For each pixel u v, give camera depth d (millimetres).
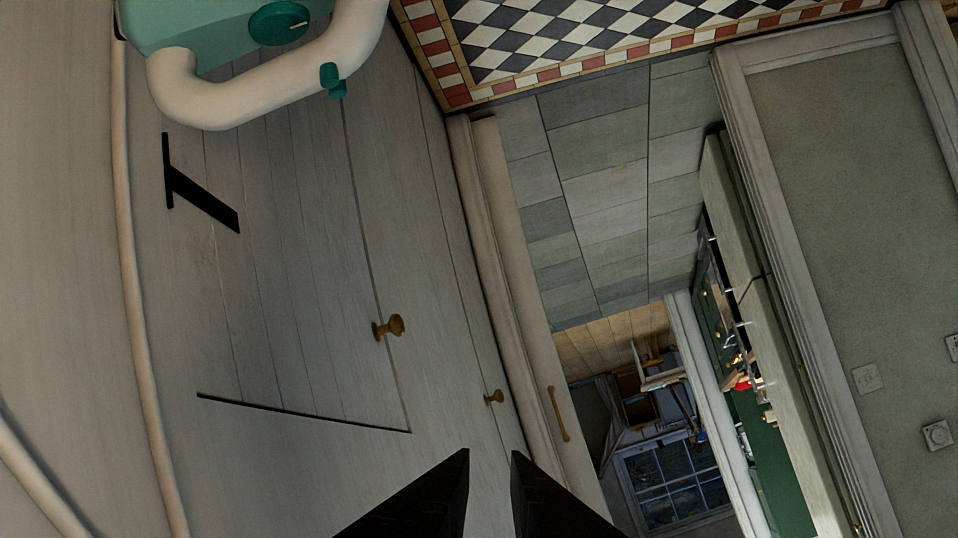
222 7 388
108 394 400
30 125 348
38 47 361
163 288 518
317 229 997
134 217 487
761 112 2908
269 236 805
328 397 876
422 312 1560
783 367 3497
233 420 593
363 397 1018
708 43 2843
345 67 430
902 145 3037
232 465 566
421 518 128
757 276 3550
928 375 2896
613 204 4158
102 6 458
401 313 1378
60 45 391
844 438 2757
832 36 3024
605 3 2319
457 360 1792
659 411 9977
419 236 1730
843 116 2993
